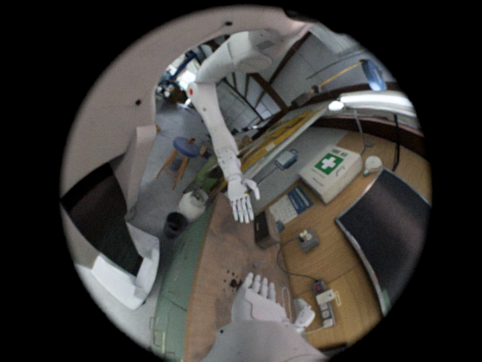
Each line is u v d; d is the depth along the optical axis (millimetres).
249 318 58
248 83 4364
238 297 99
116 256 100
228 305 191
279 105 3361
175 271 392
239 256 370
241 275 308
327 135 1005
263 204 1227
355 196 430
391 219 174
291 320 226
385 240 166
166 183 1302
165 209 1068
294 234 648
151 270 391
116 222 94
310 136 1306
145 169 1092
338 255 348
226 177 421
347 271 259
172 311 167
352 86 618
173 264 498
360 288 149
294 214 754
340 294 205
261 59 113
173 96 3771
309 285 354
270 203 1066
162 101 2990
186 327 86
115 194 89
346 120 641
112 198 82
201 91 256
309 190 771
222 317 150
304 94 282
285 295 347
